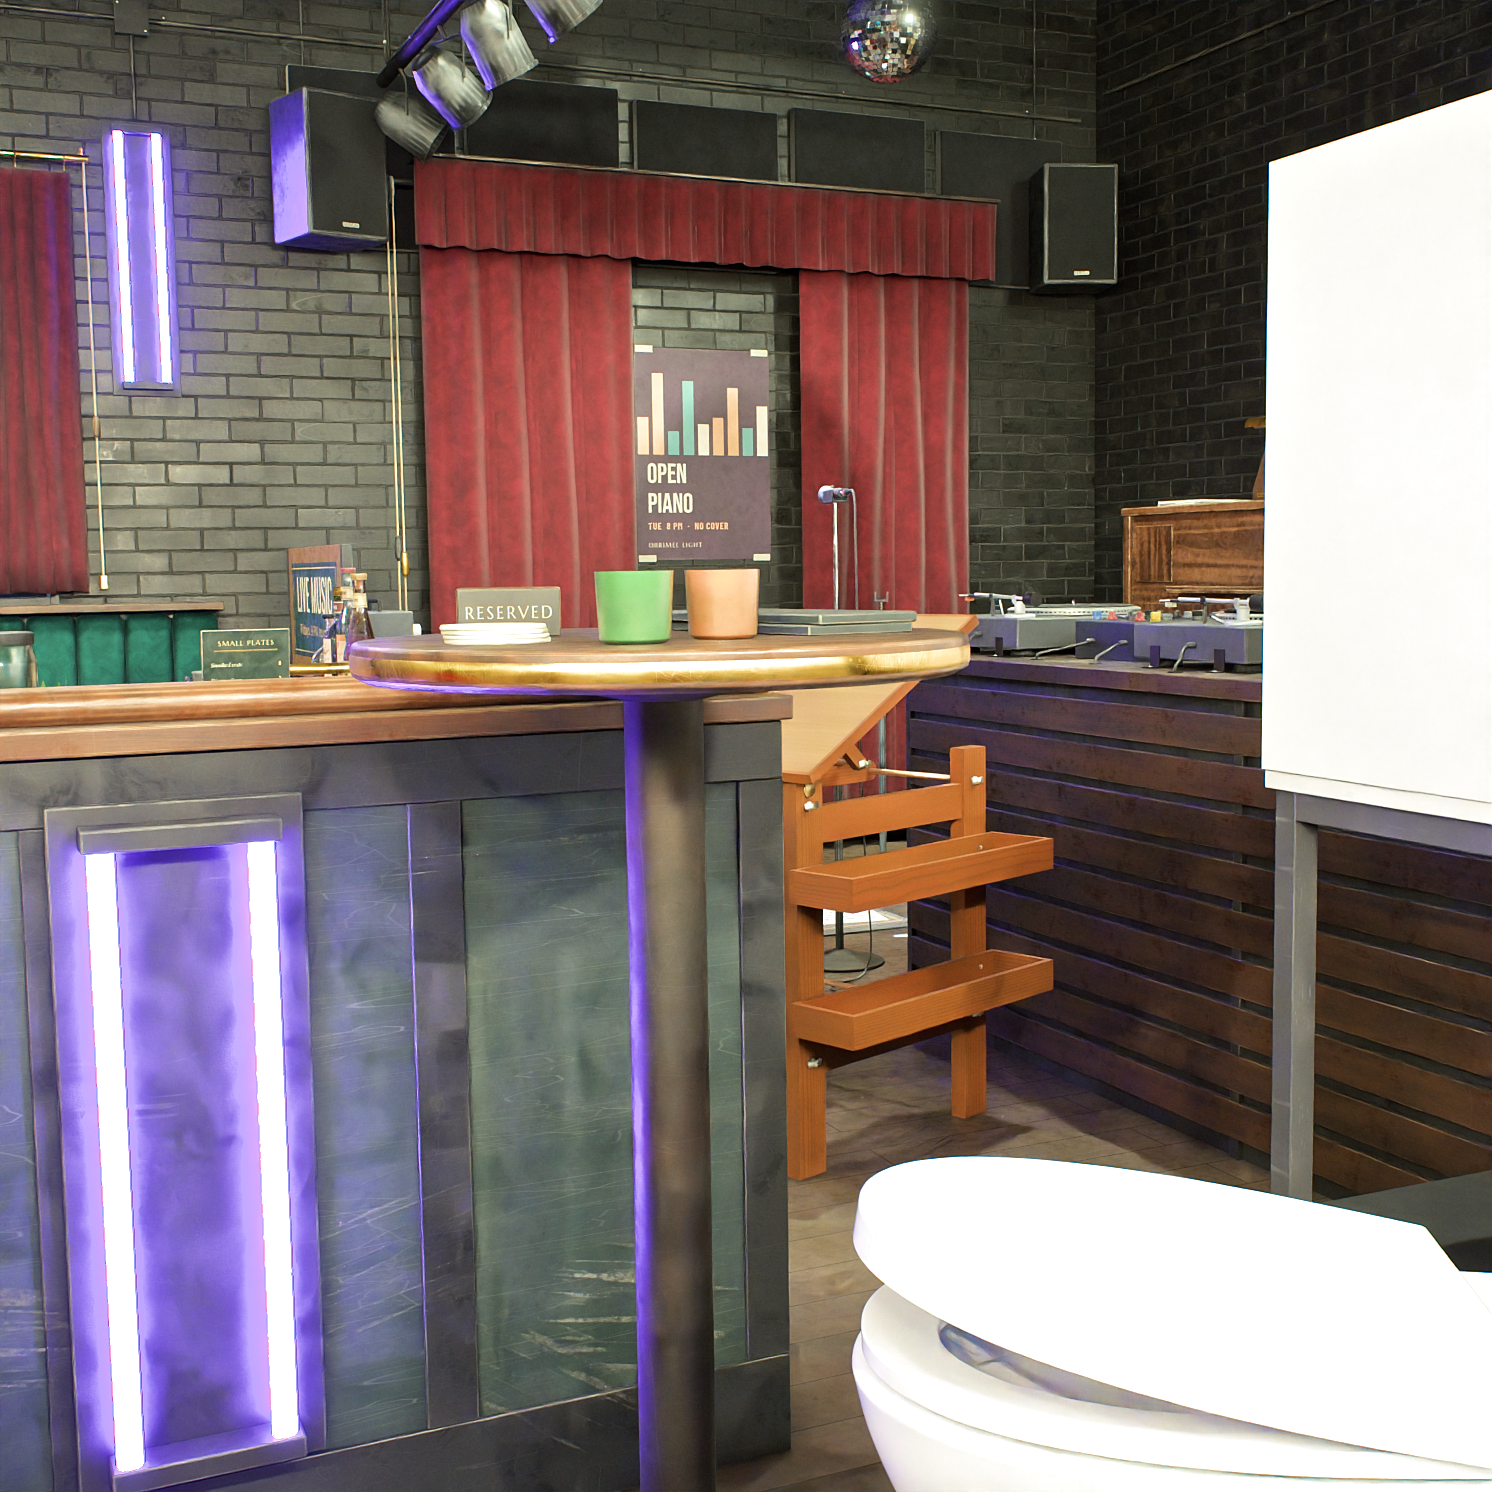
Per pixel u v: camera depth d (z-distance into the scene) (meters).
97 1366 1.873
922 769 4.304
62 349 5.807
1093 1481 1.273
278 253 6.136
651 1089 1.696
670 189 6.454
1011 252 7.280
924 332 7.028
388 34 5.931
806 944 3.208
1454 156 2.039
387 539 6.371
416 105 5.784
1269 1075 3.211
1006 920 3.993
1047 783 3.814
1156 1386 1.251
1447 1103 2.826
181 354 6.032
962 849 3.505
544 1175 2.085
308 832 1.939
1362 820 2.255
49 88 5.798
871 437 6.927
